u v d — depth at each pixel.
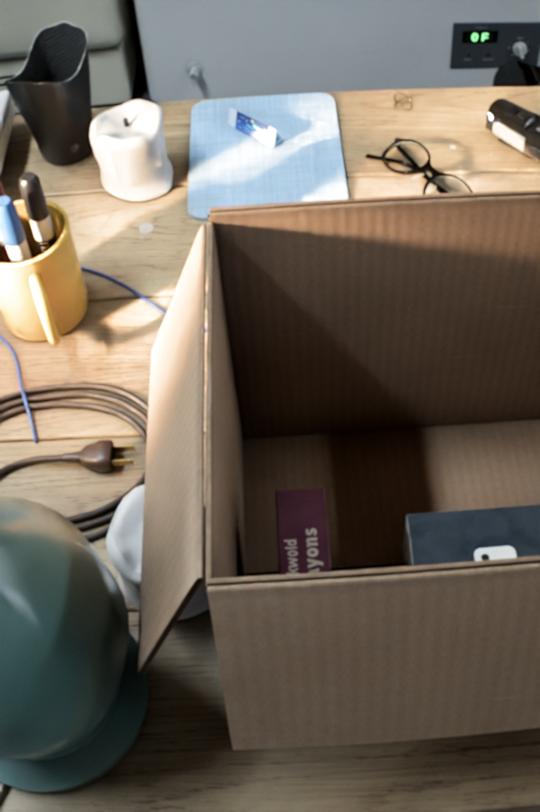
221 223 0.554
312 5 2.169
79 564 0.484
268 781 0.567
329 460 0.710
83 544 0.502
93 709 0.494
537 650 0.429
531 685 0.443
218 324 0.542
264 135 0.948
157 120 0.876
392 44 2.258
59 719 0.475
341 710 0.448
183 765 0.576
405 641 0.421
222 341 0.566
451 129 0.962
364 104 0.996
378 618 0.412
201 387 0.475
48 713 0.466
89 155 0.965
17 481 0.717
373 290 0.604
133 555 0.595
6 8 2.102
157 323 0.811
